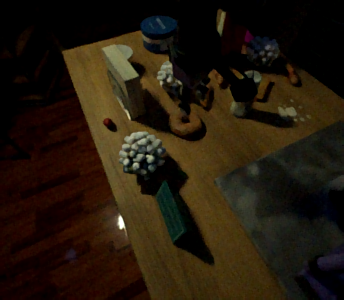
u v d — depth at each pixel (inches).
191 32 9.41
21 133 67.03
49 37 82.58
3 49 60.05
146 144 16.60
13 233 50.48
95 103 23.48
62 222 51.75
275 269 13.90
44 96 70.13
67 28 101.77
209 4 9.18
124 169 16.59
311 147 19.09
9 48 55.44
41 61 71.04
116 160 19.44
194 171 18.72
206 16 9.37
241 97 10.42
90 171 59.32
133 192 17.72
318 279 10.64
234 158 19.40
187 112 15.61
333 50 61.53
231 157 19.46
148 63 27.32
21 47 60.49
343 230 13.42
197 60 10.53
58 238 49.74
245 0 6.73
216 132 21.06
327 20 59.92
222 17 28.52
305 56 69.82
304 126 21.34
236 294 13.79
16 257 47.65
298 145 19.22
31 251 48.28
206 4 9.08
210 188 17.83
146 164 16.49
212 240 15.60
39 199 55.03
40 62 70.74
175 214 14.40
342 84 62.90
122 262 46.84
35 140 65.46
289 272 13.80
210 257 14.99
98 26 102.43
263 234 15.10
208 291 13.90
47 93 73.32
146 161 17.46
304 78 25.34
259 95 23.06
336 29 58.78
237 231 15.92
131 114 22.05
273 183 17.23
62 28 101.83
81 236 49.92
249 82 10.15
